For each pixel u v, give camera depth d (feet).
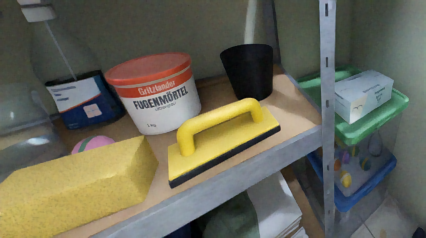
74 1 1.049
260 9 1.876
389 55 2.368
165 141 1.006
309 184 3.000
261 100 1.435
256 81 1.322
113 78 0.856
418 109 2.182
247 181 0.962
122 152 0.709
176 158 0.854
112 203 0.654
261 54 1.560
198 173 0.851
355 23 2.777
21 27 0.926
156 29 1.384
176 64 1.058
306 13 2.246
